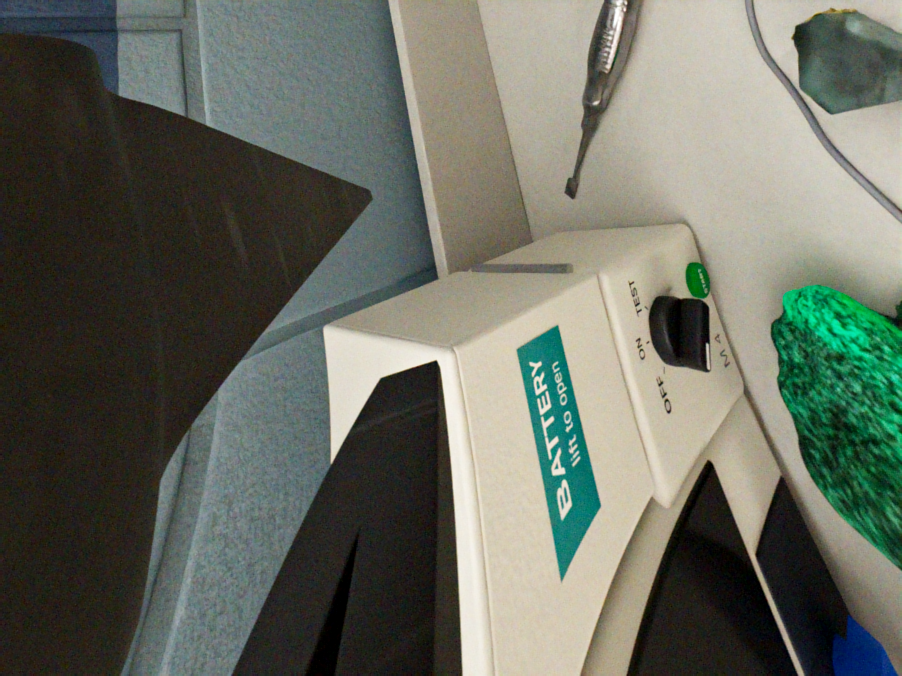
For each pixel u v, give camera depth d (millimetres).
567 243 385
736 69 346
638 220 398
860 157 294
